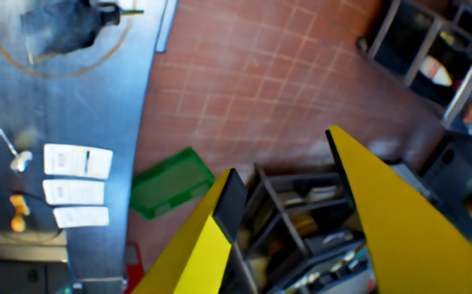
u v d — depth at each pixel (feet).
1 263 1.711
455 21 5.029
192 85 5.000
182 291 0.191
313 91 6.116
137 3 1.111
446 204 11.141
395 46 5.074
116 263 2.565
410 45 5.208
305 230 6.118
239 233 8.170
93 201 1.841
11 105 1.166
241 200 0.345
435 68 3.825
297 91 5.955
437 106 9.112
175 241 0.256
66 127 1.392
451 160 11.107
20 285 1.663
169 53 4.425
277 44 4.984
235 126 6.042
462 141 12.187
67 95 1.275
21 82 1.118
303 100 6.201
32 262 1.888
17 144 1.324
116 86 1.353
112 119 1.474
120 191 1.875
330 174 7.666
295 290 6.729
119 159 1.680
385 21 4.591
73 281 2.247
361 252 5.991
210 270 0.236
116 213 2.021
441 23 3.465
